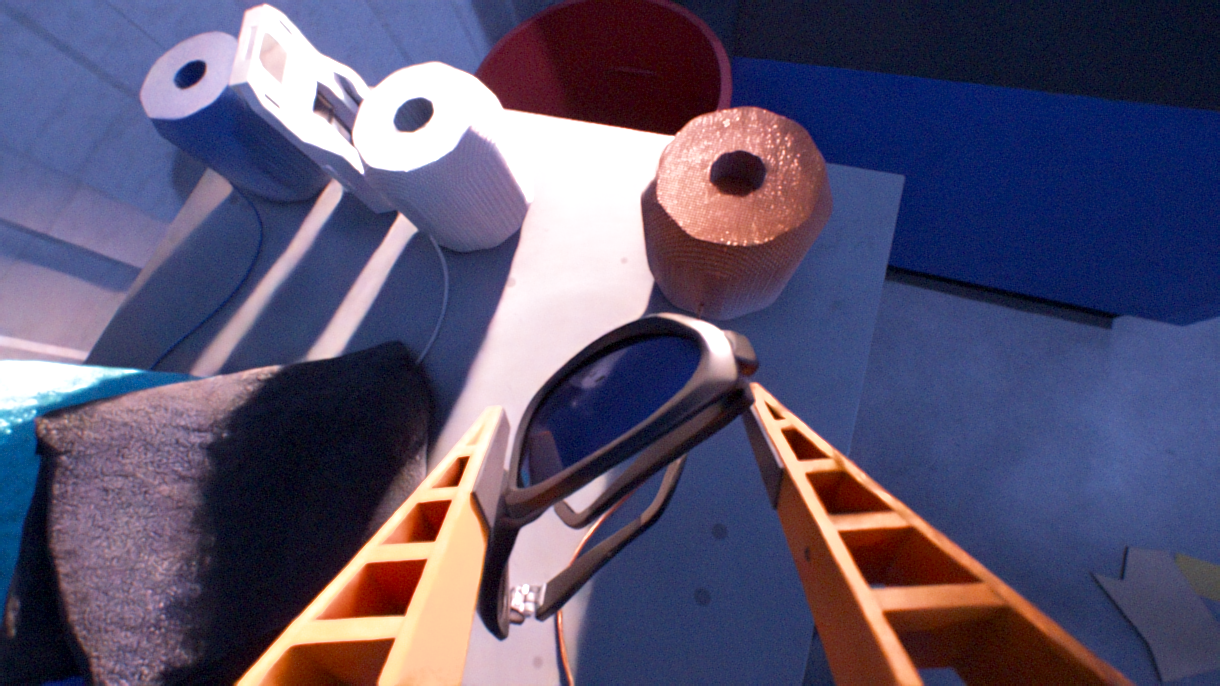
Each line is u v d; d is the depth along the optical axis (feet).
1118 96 1.820
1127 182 2.162
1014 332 3.429
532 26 2.476
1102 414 3.173
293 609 0.813
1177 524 2.921
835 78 2.162
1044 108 1.964
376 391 0.940
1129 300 2.944
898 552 0.266
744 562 0.825
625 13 2.469
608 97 3.031
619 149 1.150
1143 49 1.645
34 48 1.131
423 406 0.979
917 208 2.802
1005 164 2.294
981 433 3.264
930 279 3.646
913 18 1.803
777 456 0.315
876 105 2.225
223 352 1.170
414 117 0.912
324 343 1.125
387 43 2.105
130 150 1.356
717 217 0.685
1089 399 3.214
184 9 1.384
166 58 1.050
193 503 0.816
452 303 1.097
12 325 1.228
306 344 1.134
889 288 3.687
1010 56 1.815
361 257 1.187
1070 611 2.881
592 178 1.138
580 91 2.961
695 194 0.703
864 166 2.624
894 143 2.402
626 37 2.602
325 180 1.265
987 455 3.217
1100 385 3.228
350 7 1.885
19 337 1.247
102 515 0.758
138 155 1.377
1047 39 1.717
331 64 1.038
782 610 0.793
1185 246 2.397
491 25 2.775
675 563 0.844
